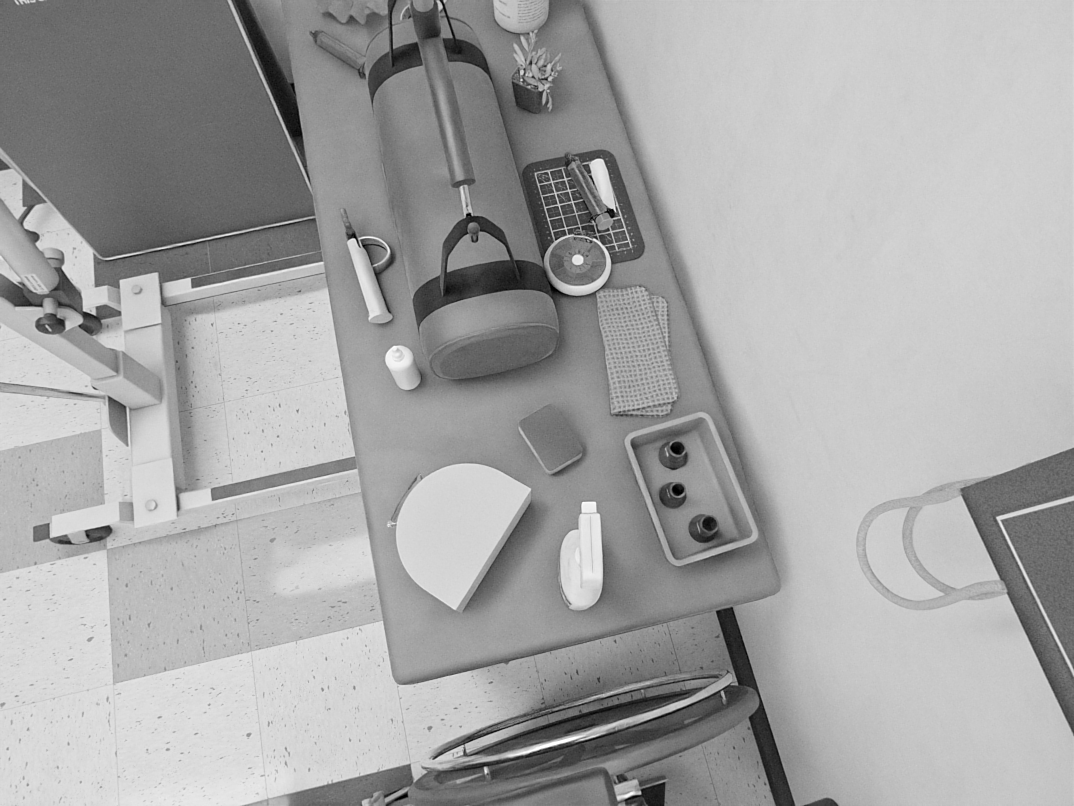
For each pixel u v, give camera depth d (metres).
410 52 1.146
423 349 1.050
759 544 1.054
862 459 0.820
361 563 1.595
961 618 0.700
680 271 1.311
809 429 0.937
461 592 0.958
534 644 1.014
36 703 1.508
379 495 1.084
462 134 0.830
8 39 1.311
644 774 1.453
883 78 0.635
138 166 1.613
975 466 0.630
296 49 1.363
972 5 0.521
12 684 1.521
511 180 1.098
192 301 1.809
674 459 1.058
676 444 1.068
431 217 1.053
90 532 1.528
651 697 1.423
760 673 1.375
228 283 1.680
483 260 1.023
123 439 1.524
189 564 1.598
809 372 0.901
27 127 1.471
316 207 1.254
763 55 0.834
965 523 0.662
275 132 1.615
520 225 1.068
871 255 0.713
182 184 1.684
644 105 1.297
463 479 1.007
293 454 1.677
